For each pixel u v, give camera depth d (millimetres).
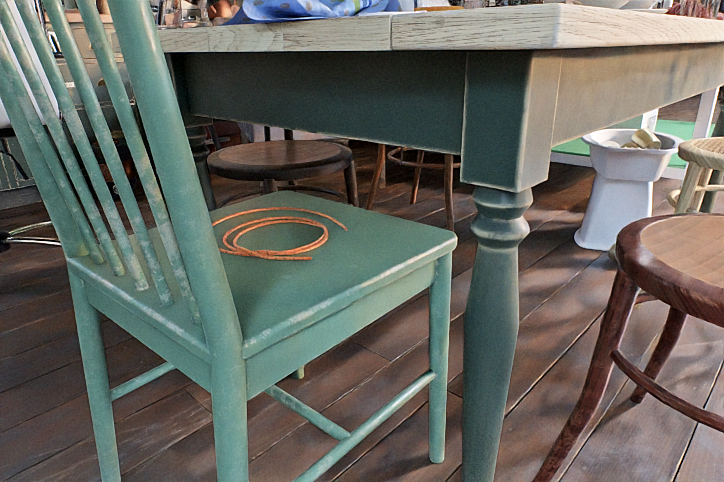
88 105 457
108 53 397
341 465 925
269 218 844
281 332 530
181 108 947
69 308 1506
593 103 674
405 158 3392
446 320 810
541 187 2659
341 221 834
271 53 750
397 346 1285
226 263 680
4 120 1383
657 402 1069
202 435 1002
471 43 440
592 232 1858
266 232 791
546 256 1805
